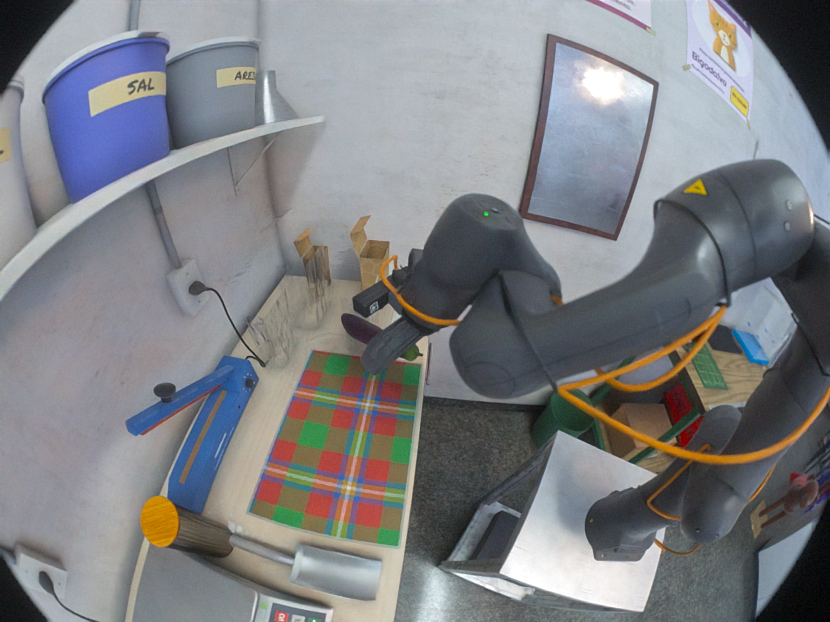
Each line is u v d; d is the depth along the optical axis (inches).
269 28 18.33
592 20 13.06
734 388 23.45
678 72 12.59
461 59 21.01
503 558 16.92
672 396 48.99
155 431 18.46
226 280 28.88
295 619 10.46
